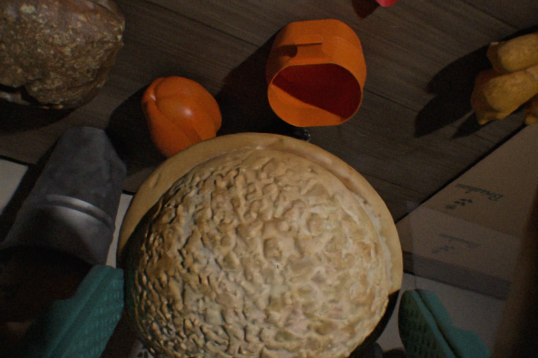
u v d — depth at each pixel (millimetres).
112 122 568
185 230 148
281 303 140
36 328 127
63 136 579
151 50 469
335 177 155
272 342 143
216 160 155
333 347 150
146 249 157
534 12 399
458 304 909
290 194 146
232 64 476
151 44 463
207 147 159
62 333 125
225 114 539
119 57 480
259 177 147
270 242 140
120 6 429
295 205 144
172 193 158
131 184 681
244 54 464
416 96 491
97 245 514
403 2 402
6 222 645
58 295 466
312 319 143
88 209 519
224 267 141
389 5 391
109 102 538
